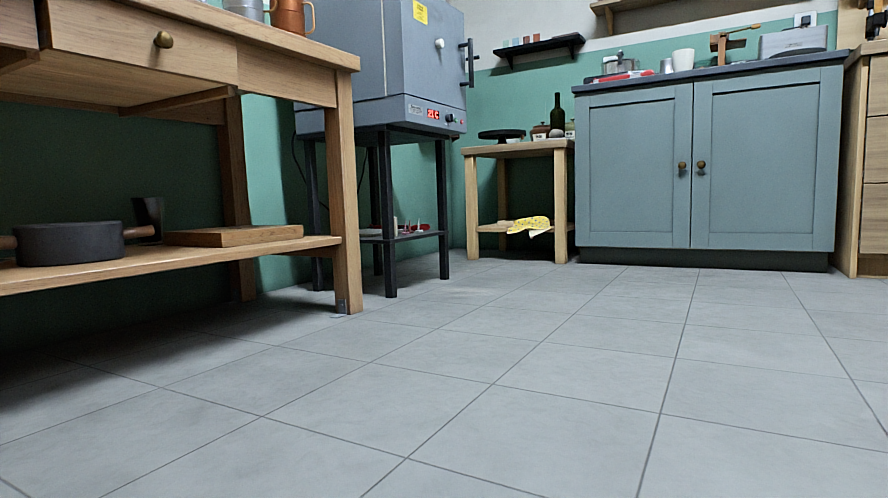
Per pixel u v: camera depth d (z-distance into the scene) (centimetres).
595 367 102.2
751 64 195.8
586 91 230.8
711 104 206.0
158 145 159.2
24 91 115.4
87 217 141.8
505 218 308.0
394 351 117.4
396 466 67.3
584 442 72.0
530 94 297.7
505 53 291.6
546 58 290.4
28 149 129.1
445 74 187.4
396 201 276.3
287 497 61.1
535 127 283.8
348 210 152.2
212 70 109.5
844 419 75.9
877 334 117.0
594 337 122.9
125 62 93.5
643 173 223.0
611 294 172.3
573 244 295.1
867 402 81.4
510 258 275.1
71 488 64.4
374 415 83.3
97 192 143.9
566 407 83.8
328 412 85.1
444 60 186.5
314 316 155.1
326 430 78.5
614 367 101.8
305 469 67.3
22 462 71.4
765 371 96.6
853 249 183.3
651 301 159.6
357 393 92.9
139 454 72.8
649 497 58.6
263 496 61.5
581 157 235.2
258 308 169.4
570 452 69.4
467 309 157.4
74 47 86.0
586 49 278.6
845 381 90.3
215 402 90.9
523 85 299.2
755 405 81.9
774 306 147.4
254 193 192.5
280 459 70.1
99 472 68.1
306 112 186.4
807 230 195.2
